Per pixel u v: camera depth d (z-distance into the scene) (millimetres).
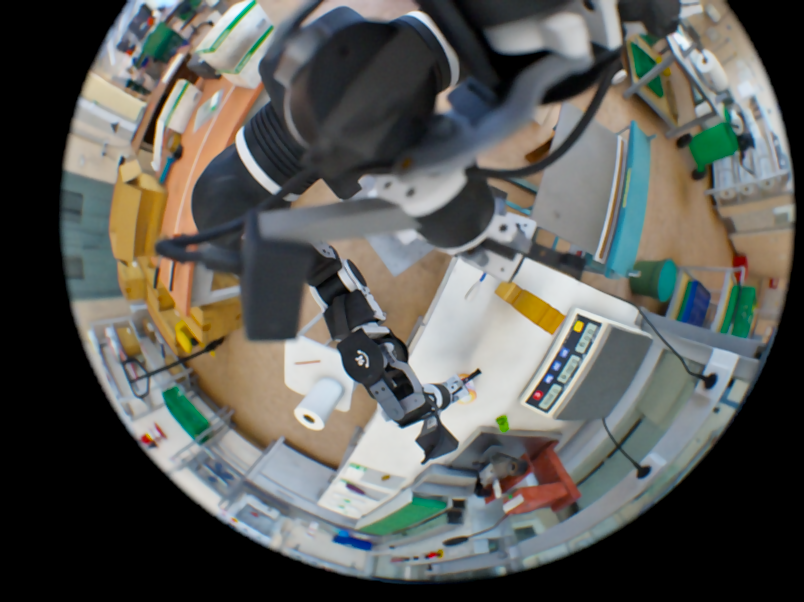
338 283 326
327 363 709
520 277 492
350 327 278
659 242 1313
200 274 645
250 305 57
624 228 453
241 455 802
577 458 330
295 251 66
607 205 534
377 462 433
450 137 83
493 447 411
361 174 104
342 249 1349
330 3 1592
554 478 258
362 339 256
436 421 222
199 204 129
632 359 359
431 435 195
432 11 62
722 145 730
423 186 105
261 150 148
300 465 922
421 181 107
